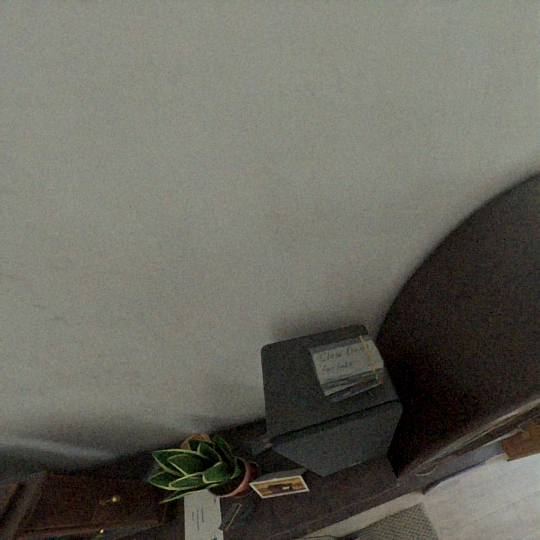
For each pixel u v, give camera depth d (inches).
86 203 10.05
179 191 10.71
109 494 20.04
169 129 9.14
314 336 17.57
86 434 22.99
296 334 21.17
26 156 8.56
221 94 8.86
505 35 10.06
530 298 12.41
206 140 9.70
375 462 29.20
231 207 11.85
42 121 8.08
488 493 72.85
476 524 67.71
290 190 12.08
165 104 8.63
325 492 26.99
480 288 14.53
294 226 13.58
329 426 13.34
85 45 7.25
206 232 12.38
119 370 17.92
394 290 20.69
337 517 48.91
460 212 16.45
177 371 20.05
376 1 8.32
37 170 8.90
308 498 26.57
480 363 13.80
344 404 14.00
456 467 55.70
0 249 10.33
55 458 24.57
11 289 11.63
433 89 10.72
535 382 11.43
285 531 24.65
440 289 16.80
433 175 13.81
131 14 7.09
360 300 20.31
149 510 23.26
